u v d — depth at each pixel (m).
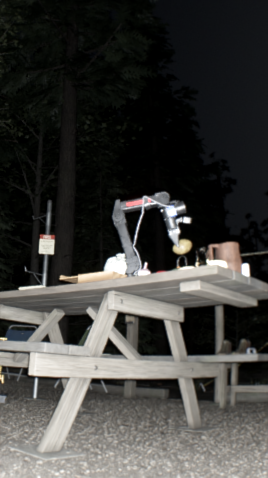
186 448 1.580
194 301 2.045
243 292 1.751
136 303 1.960
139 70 10.104
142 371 1.871
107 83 11.047
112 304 1.863
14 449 1.512
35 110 12.741
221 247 1.769
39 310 2.878
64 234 10.326
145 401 3.929
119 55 10.090
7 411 2.661
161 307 2.077
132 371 1.829
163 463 1.327
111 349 8.007
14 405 3.048
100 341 1.804
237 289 1.692
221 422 2.319
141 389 4.681
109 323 1.867
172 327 2.163
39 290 2.203
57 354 1.593
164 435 1.938
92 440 1.798
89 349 1.620
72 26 12.877
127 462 1.360
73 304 2.441
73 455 1.453
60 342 2.937
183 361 2.159
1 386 4.917
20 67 12.075
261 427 1.971
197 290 1.561
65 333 9.396
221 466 1.215
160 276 1.631
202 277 1.509
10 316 2.786
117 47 12.505
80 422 2.378
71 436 1.886
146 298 2.017
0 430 1.918
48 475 1.166
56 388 5.374
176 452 1.509
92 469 1.258
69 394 1.625
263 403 3.306
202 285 1.555
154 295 1.944
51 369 1.555
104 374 1.717
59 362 1.587
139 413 2.926
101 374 1.706
